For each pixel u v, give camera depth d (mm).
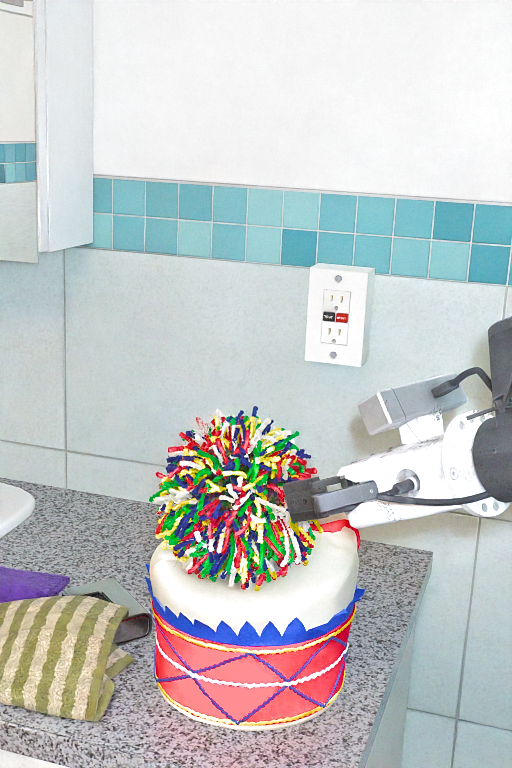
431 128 1143
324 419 1276
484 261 1162
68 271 1340
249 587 877
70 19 1183
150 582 930
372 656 1016
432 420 698
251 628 845
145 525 1313
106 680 914
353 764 844
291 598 864
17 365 1403
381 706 947
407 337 1215
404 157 1161
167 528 845
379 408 672
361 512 695
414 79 1135
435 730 1339
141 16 1217
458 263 1172
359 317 1184
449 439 651
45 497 1392
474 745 1326
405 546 1285
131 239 1297
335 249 1215
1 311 1388
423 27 1118
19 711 896
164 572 889
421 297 1197
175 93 1228
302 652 868
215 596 862
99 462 1400
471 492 654
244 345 1286
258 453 831
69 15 1179
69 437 1405
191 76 1217
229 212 1246
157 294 1306
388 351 1227
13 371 1407
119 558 1213
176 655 891
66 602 987
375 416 676
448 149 1143
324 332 1202
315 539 862
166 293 1302
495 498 643
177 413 1341
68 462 1417
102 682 911
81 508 1360
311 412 1279
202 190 1250
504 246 1152
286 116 1192
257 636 849
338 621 889
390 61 1138
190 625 862
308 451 1294
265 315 1266
